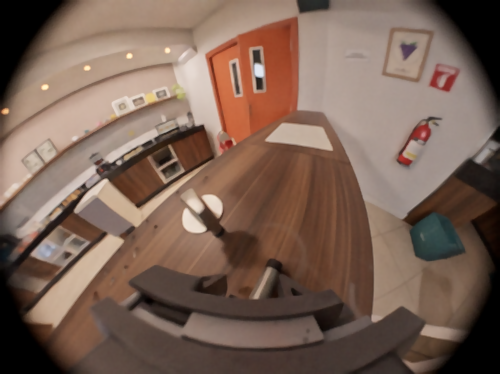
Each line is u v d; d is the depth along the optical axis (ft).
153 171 5.296
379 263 1.929
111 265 0.262
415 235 1.727
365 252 0.246
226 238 0.382
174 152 5.866
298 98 3.531
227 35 2.479
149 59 2.716
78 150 2.300
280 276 0.218
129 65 2.295
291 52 2.412
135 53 1.846
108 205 2.520
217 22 2.056
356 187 0.468
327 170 0.605
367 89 1.807
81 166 2.654
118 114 3.310
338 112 2.972
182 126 6.536
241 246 0.355
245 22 1.911
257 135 1.230
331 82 2.462
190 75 4.607
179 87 5.110
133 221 3.659
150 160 5.023
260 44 2.352
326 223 0.366
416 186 1.777
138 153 4.197
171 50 2.838
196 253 0.343
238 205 0.494
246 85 3.633
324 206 0.424
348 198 0.429
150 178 5.293
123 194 4.272
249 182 0.604
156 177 5.574
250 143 1.048
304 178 0.575
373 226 2.868
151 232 0.414
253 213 0.453
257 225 0.410
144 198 5.448
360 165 3.383
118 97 2.985
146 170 4.940
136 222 3.848
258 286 0.208
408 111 1.212
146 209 5.128
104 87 2.153
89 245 2.842
